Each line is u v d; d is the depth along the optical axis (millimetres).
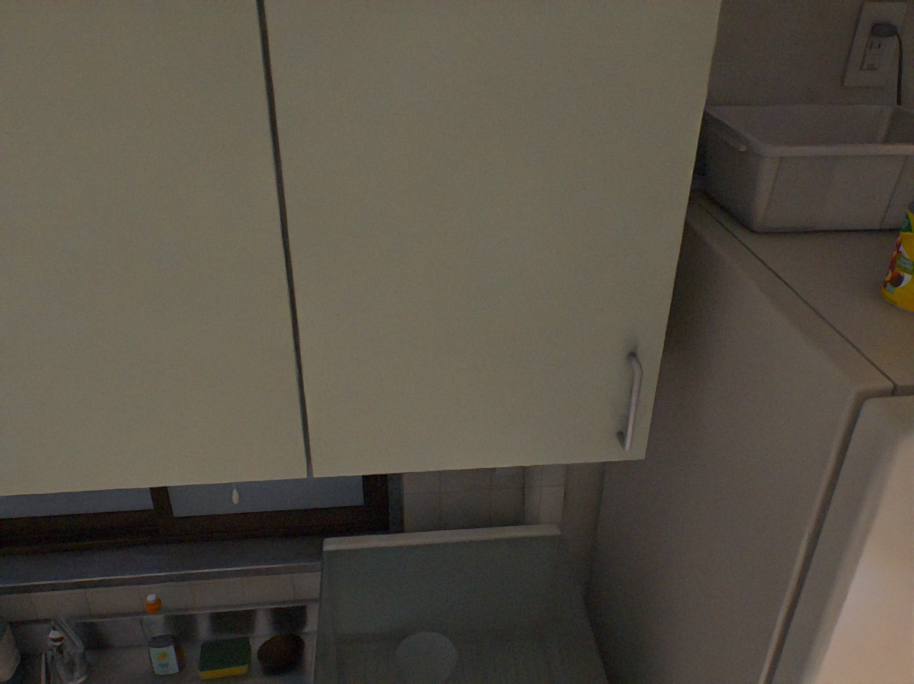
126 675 1550
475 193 835
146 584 1546
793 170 966
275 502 1593
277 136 802
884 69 1192
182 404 926
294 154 793
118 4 709
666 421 1172
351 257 856
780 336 827
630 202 860
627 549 1392
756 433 889
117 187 790
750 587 920
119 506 1588
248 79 753
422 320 905
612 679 1523
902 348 763
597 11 757
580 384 975
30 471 949
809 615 796
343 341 907
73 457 946
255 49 740
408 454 1000
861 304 845
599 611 1599
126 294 849
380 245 853
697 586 1079
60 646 1476
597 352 954
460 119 794
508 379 959
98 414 920
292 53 745
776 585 857
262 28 750
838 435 731
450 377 948
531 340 935
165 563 1554
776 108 1130
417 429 982
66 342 869
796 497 808
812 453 774
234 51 739
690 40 780
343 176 810
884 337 782
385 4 733
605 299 918
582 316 926
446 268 875
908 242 813
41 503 1563
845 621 767
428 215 841
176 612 1580
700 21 772
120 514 1588
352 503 1617
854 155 965
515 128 805
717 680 1026
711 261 991
